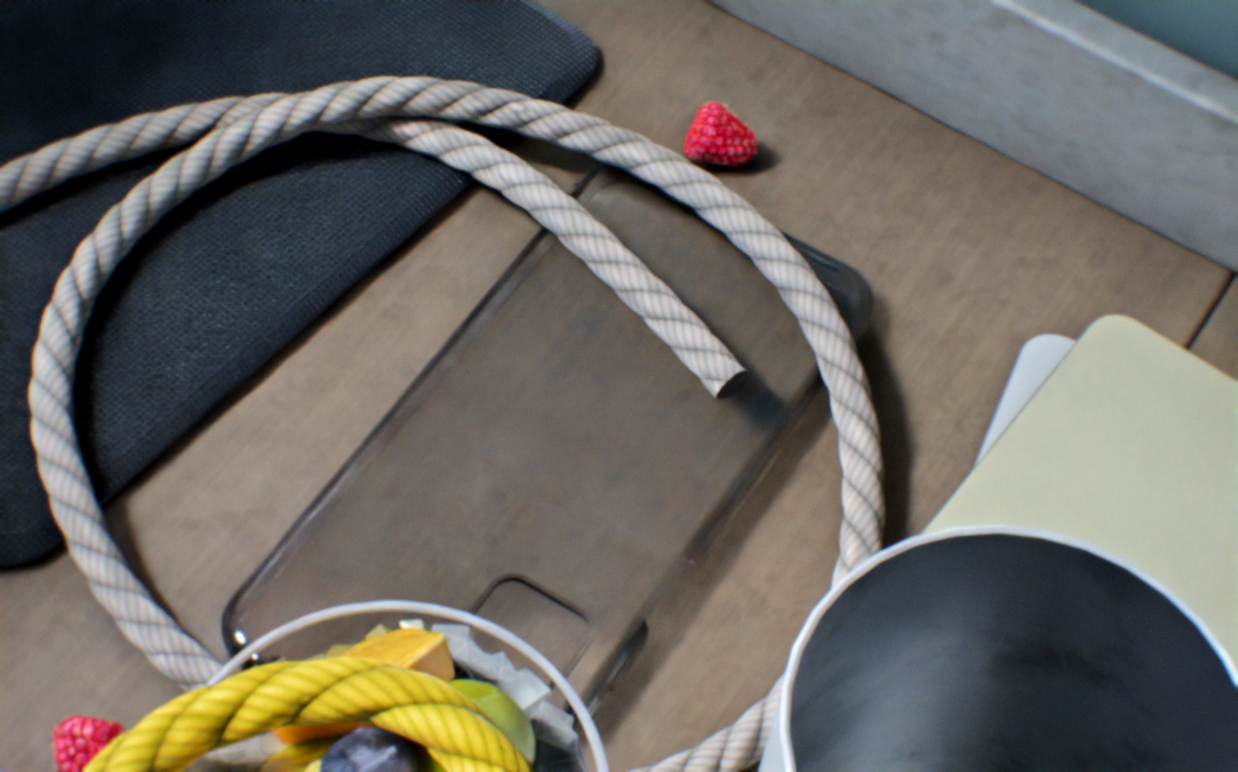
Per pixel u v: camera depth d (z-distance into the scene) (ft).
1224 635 1.661
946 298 1.848
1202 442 1.754
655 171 1.826
